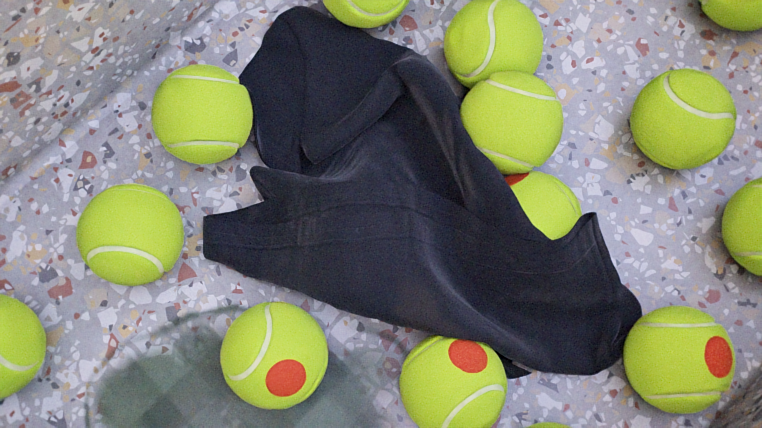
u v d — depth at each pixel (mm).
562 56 622
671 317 528
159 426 566
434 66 572
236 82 572
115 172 603
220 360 575
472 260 553
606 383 573
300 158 601
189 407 568
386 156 563
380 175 546
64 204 598
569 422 567
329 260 527
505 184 525
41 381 573
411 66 560
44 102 560
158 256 540
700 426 564
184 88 548
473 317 532
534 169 604
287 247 558
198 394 570
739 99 615
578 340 574
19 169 598
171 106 547
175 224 551
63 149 606
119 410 568
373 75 608
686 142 550
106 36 556
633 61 621
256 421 566
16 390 540
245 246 579
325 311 583
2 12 470
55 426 567
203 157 563
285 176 557
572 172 603
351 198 529
